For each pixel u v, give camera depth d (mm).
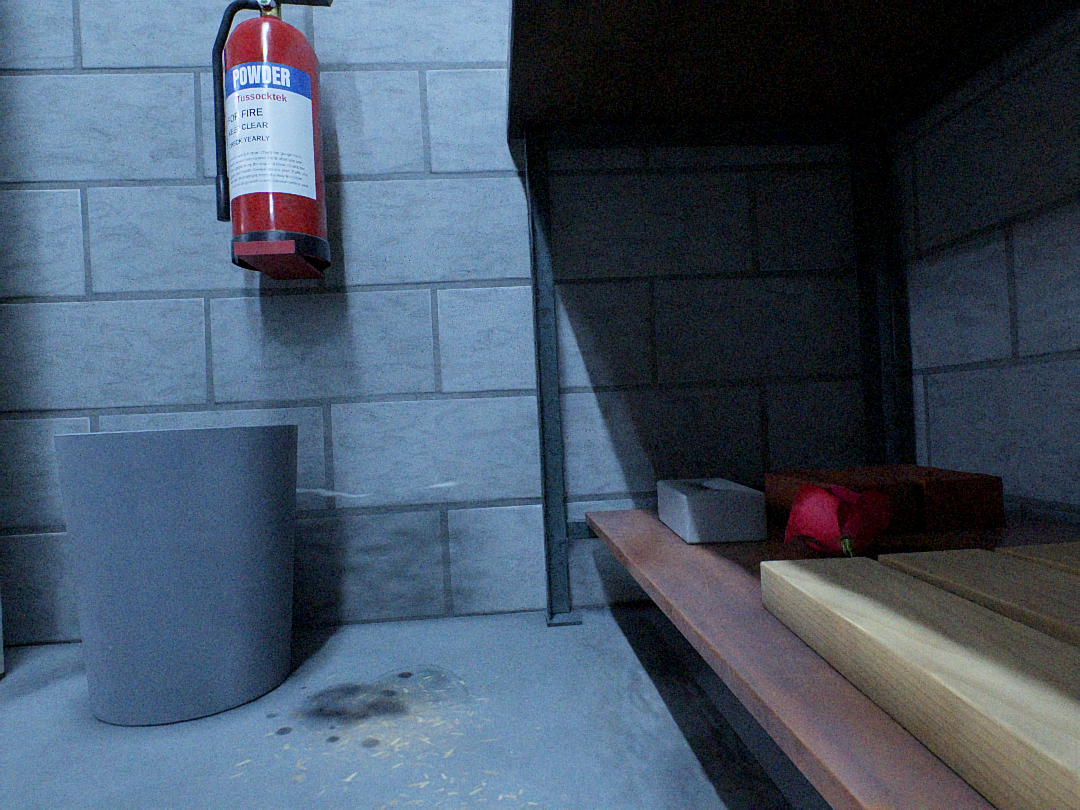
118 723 805
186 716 809
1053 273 868
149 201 1159
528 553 1194
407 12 1192
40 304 1146
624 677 879
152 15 1162
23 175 1146
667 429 1213
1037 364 902
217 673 824
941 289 1086
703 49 926
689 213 1220
